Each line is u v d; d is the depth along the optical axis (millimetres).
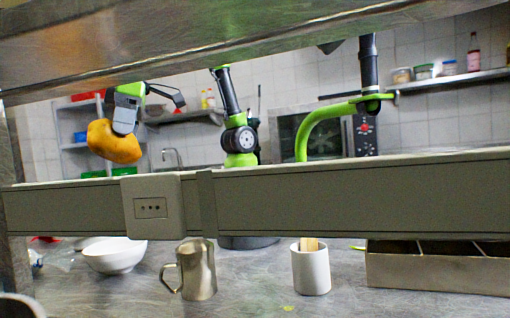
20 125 2990
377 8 247
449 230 299
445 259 524
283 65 2972
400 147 2712
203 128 3340
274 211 356
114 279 733
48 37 359
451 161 292
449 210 297
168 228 399
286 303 544
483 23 2428
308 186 340
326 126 2643
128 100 660
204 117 3321
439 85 2508
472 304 490
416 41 2585
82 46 397
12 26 348
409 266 544
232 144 852
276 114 2285
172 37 396
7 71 471
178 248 596
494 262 501
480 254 528
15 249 527
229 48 294
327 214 336
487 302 493
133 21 338
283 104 3013
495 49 2420
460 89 2520
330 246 797
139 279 716
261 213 362
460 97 2525
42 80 539
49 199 478
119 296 641
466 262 514
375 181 316
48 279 779
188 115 3078
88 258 725
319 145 2675
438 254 560
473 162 286
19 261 532
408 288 550
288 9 349
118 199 433
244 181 365
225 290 615
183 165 3480
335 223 334
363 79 589
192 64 528
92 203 450
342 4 352
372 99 569
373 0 350
